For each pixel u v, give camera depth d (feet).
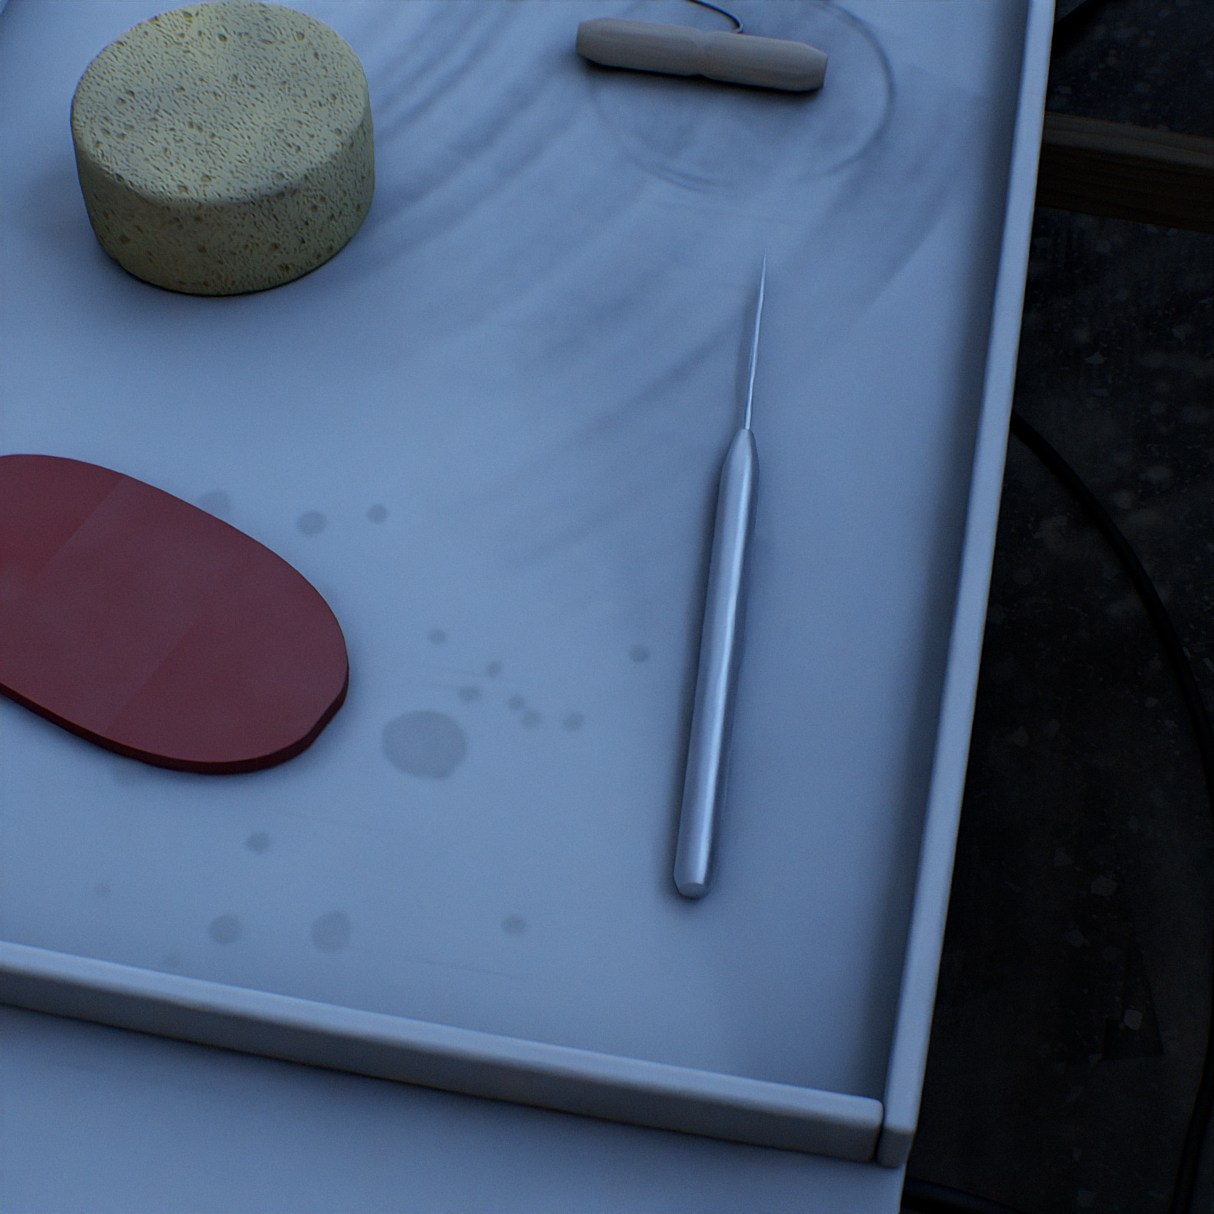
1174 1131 3.150
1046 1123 3.158
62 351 1.828
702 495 1.753
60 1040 1.512
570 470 1.765
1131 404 3.839
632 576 1.713
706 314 1.849
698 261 1.880
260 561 1.699
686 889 1.561
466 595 1.704
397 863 1.585
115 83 1.840
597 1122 1.485
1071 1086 3.188
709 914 1.566
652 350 1.829
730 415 1.795
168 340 1.833
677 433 1.785
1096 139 3.428
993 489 1.687
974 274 1.875
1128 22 4.346
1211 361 3.891
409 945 1.552
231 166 1.789
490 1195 1.458
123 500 1.728
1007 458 3.775
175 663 1.651
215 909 1.565
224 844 1.592
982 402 1.756
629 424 1.789
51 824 1.599
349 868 1.583
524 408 1.797
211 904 1.567
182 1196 1.455
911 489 1.758
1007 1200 3.098
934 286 1.867
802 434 1.785
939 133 1.962
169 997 1.469
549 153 1.945
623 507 1.747
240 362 1.821
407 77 1.994
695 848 1.563
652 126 1.963
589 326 1.842
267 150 1.798
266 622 1.670
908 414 1.796
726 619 1.661
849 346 1.833
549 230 1.897
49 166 1.938
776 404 1.801
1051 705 3.522
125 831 1.597
